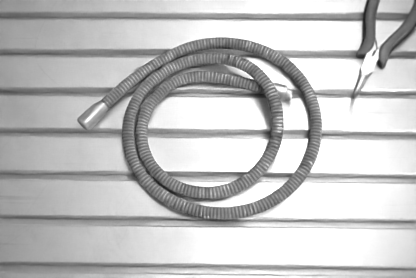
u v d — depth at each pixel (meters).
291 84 0.721
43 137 0.703
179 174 0.693
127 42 0.742
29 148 0.699
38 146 0.700
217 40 0.726
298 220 0.675
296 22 0.748
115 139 0.701
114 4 0.759
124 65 0.732
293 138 0.700
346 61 0.729
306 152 0.682
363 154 0.691
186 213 0.664
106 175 0.700
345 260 0.653
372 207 0.671
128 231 0.666
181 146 0.697
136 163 0.678
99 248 0.661
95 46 0.741
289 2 0.757
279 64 0.719
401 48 0.734
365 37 0.726
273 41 0.740
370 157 0.690
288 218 0.670
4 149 0.699
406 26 0.726
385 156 0.690
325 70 0.726
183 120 0.708
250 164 0.689
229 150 0.695
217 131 0.707
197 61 0.717
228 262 0.654
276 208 0.672
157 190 0.667
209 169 0.688
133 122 0.697
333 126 0.703
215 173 0.688
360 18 0.762
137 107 0.702
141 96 0.705
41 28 0.750
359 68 0.726
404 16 0.755
